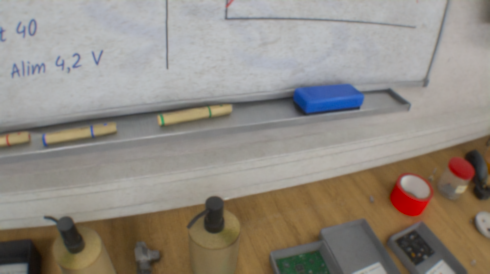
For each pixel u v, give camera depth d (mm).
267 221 665
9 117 425
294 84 578
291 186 760
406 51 623
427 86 734
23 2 343
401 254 575
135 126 483
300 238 631
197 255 478
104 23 407
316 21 516
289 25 505
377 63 615
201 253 467
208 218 459
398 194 698
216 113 515
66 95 445
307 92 550
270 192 739
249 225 652
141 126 484
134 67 461
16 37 365
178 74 493
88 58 427
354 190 760
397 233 617
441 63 705
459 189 705
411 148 777
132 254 563
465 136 875
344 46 565
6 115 421
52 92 433
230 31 479
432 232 616
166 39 453
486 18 671
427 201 663
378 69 626
